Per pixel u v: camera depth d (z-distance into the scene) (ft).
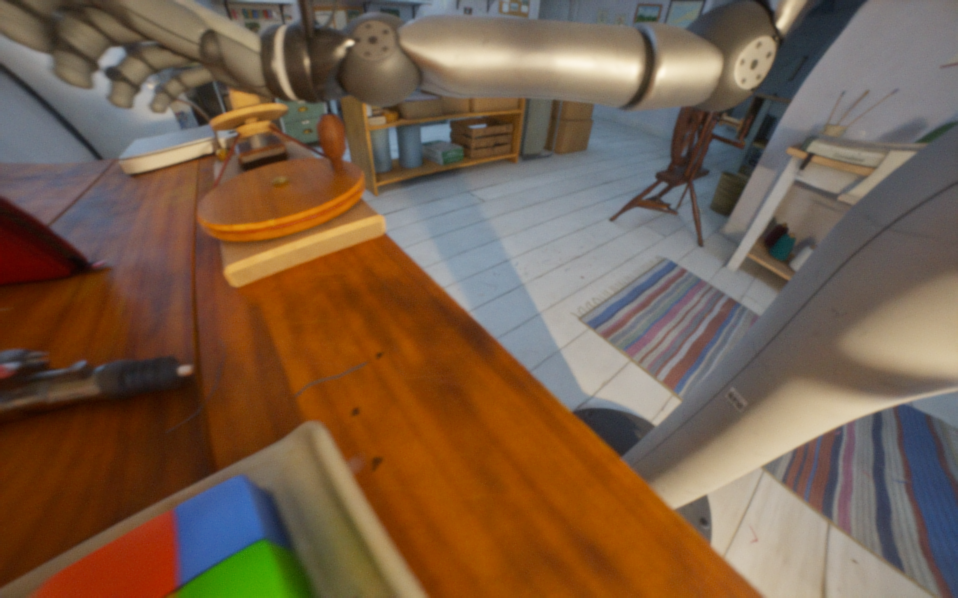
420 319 0.640
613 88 0.765
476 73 0.704
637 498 0.401
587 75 0.731
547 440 0.466
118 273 0.707
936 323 0.581
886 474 2.556
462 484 0.414
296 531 0.327
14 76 2.852
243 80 0.654
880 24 3.568
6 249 0.599
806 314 0.807
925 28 3.428
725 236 6.288
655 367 3.549
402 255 0.802
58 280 0.674
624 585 0.321
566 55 0.691
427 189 6.918
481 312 4.114
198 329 0.584
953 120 3.483
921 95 3.541
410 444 0.452
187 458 0.395
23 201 1.021
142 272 0.714
